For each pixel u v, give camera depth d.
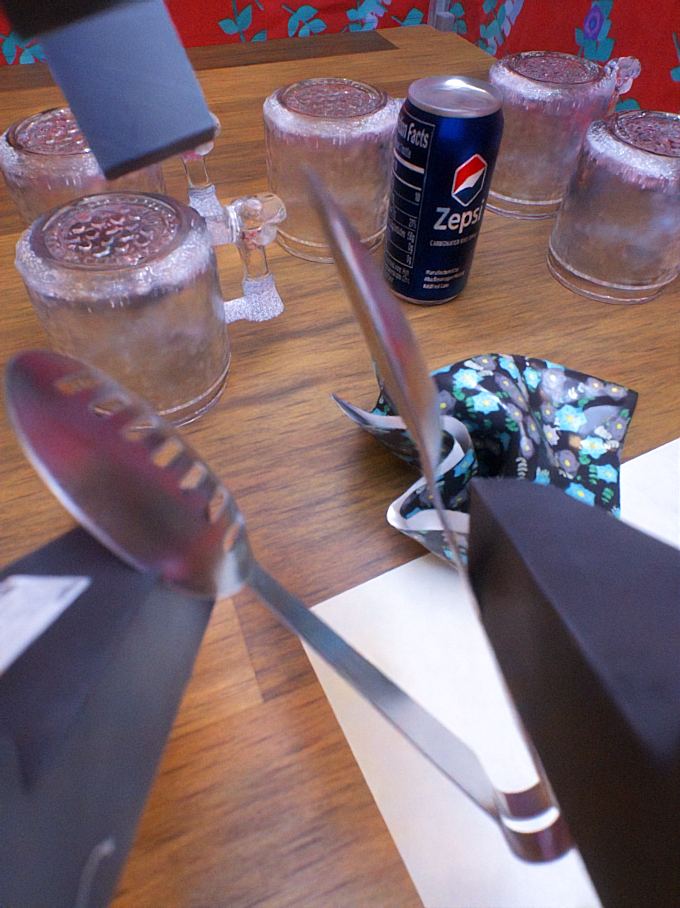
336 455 0.305
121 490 0.086
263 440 0.311
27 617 0.073
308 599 0.254
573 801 0.067
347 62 0.685
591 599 0.073
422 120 0.305
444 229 0.341
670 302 0.399
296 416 0.322
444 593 0.257
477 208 0.340
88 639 0.068
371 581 0.259
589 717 0.062
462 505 0.264
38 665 0.064
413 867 0.193
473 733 0.220
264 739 0.217
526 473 0.230
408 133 0.313
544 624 0.075
